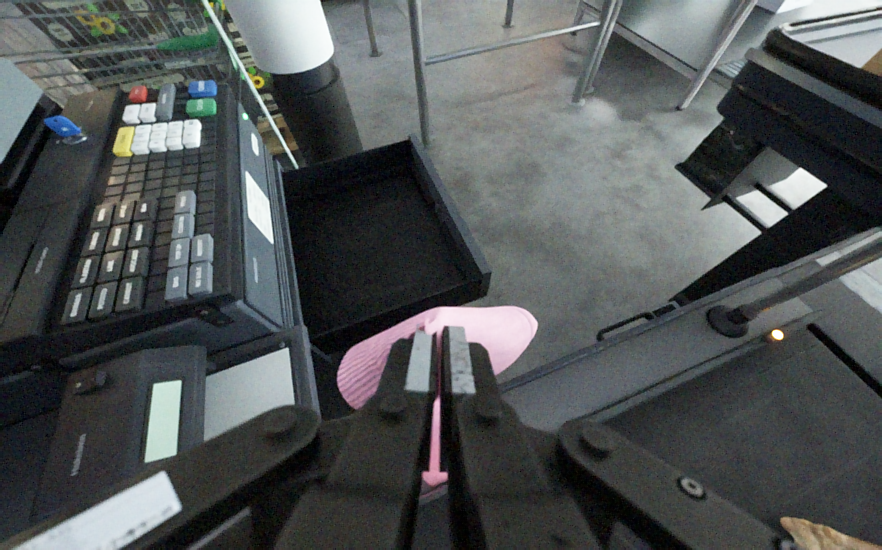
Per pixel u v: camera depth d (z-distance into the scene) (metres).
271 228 0.465
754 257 0.872
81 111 0.423
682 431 0.303
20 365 0.267
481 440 0.051
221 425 0.310
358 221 0.674
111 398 0.253
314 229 0.666
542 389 0.318
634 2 2.350
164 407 0.258
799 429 0.301
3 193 0.351
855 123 0.612
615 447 0.052
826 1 2.247
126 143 0.389
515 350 0.149
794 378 0.326
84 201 0.338
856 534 0.260
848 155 0.629
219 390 0.328
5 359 0.261
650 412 0.313
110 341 0.290
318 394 0.504
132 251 0.302
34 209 0.326
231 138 0.435
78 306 0.267
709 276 1.015
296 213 0.692
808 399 0.315
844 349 0.340
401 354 0.086
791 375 0.327
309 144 1.084
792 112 0.691
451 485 0.059
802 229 0.754
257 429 0.050
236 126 0.485
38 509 0.215
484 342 0.124
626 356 0.333
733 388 0.322
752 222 1.146
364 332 0.503
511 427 0.055
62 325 0.264
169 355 0.283
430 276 0.594
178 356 0.286
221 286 0.297
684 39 2.016
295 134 1.069
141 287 0.284
